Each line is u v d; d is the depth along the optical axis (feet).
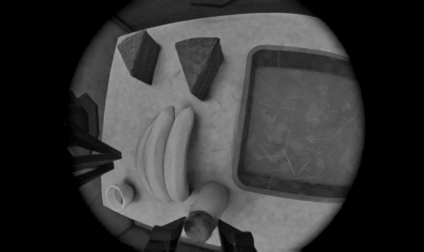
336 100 0.709
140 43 0.812
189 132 0.703
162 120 0.704
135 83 1.052
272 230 0.758
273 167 0.773
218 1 0.898
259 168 0.791
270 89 0.803
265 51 0.690
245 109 0.682
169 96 0.970
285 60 0.721
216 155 0.867
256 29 0.854
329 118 0.715
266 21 0.841
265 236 0.765
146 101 1.015
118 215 3.581
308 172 0.726
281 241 0.739
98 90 2.974
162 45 1.016
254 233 0.782
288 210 0.747
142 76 0.899
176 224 0.474
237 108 0.854
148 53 0.903
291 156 0.754
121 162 1.042
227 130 0.861
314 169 0.719
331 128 0.709
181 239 3.808
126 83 1.076
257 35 0.851
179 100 0.950
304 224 0.716
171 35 1.004
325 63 0.654
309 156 0.731
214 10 3.017
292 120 0.764
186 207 0.893
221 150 0.862
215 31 0.920
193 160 0.901
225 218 0.829
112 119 1.090
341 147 0.689
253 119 0.815
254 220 0.788
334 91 0.714
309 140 0.736
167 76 0.985
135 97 1.043
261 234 0.771
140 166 0.726
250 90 0.750
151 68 0.967
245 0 2.612
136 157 0.727
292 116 0.766
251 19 0.866
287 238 0.732
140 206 0.980
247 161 0.809
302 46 0.781
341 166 0.681
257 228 0.780
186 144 0.669
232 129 0.854
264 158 0.788
